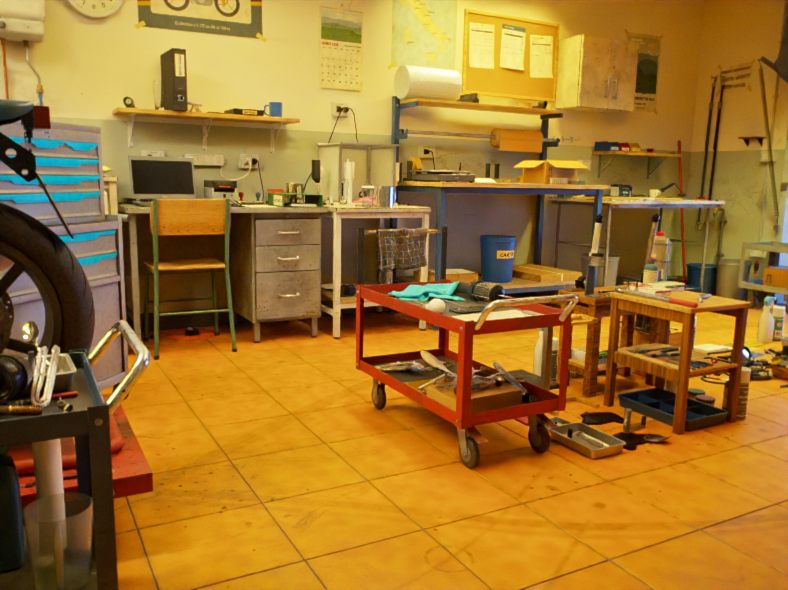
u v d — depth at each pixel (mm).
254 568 1646
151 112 3665
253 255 3736
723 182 5792
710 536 1843
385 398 2755
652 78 5686
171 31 3873
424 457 2323
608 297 2950
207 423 2594
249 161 4073
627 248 5865
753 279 5611
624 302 2777
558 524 1889
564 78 5139
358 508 1955
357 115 4490
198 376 3198
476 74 4860
